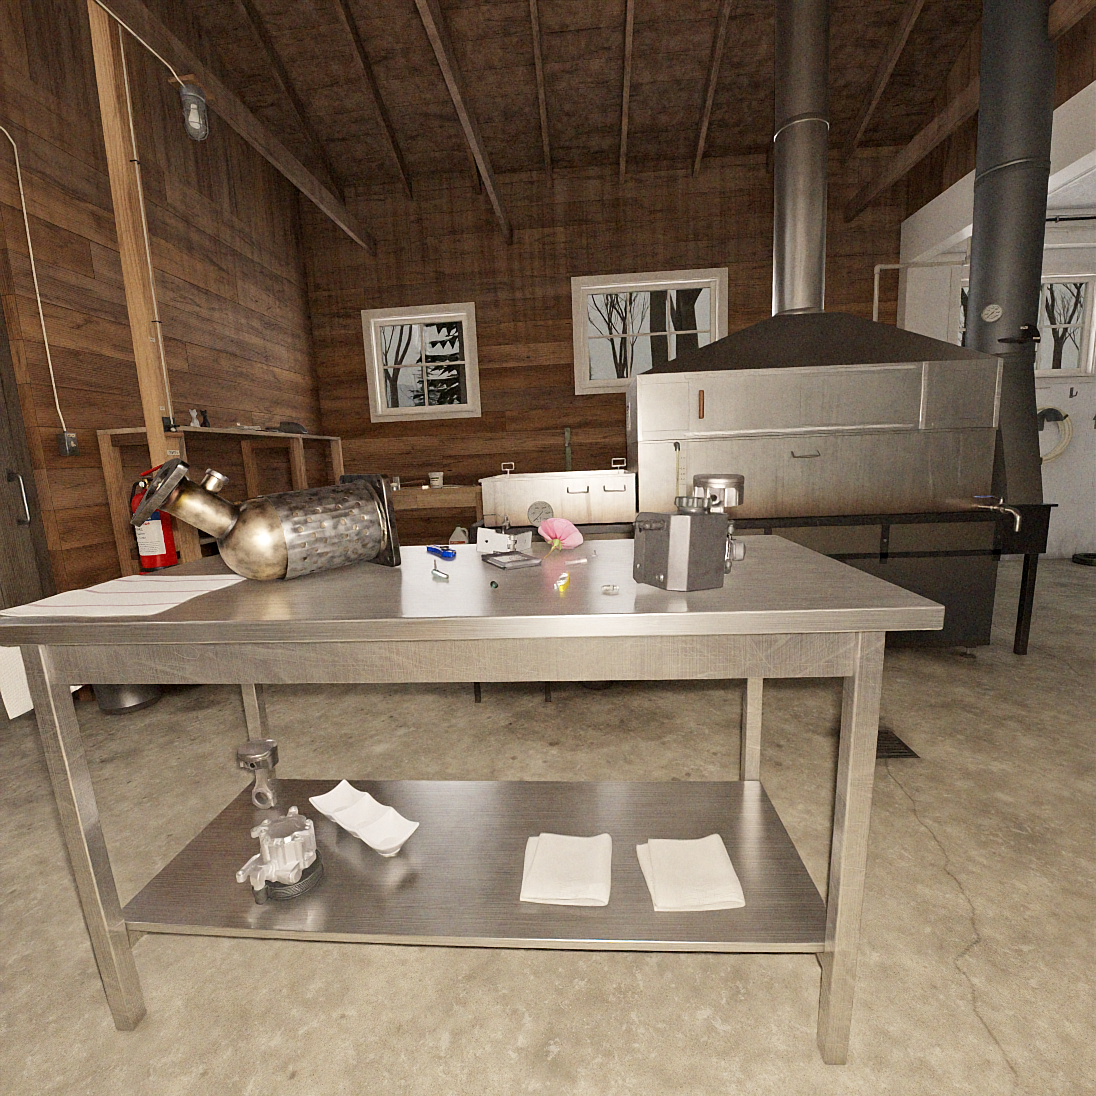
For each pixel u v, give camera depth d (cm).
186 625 80.7
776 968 112.0
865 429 253.6
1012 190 253.2
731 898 101.4
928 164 407.4
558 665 83.9
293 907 106.2
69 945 123.2
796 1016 101.9
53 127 245.7
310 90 388.5
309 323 486.4
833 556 263.2
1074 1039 93.7
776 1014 102.5
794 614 74.0
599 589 89.8
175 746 215.7
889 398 250.4
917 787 169.4
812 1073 91.9
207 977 114.8
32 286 236.4
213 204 359.1
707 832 123.0
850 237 446.4
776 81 263.1
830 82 385.7
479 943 98.2
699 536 82.8
